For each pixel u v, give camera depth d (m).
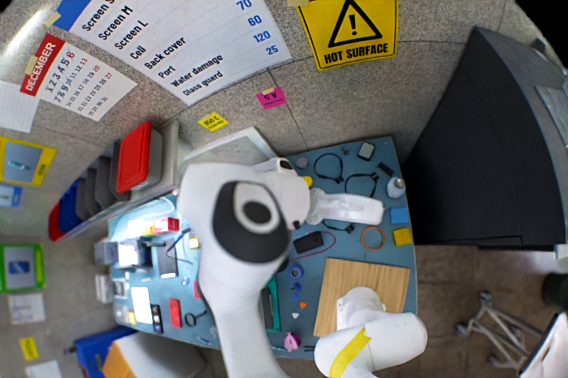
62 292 1.669
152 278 1.156
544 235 0.146
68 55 0.183
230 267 0.191
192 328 1.021
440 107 0.424
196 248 0.996
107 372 1.516
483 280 0.979
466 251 1.051
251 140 0.703
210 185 0.224
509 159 0.213
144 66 0.300
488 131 0.254
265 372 0.202
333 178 0.745
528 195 0.179
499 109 0.190
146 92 0.380
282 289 0.823
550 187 0.114
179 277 1.056
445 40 0.204
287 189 0.268
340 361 0.342
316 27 0.259
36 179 0.555
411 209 0.954
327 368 0.364
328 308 0.734
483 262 0.985
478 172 0.341
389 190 0.616
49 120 0.321
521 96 0.111
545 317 0.606
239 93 0.453
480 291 0.986
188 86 0.396
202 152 0.742
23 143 0.334
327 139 0.728
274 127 0.631
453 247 1.098
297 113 0.560
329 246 0.751
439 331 1.111
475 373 0.920
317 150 0.769
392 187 0.599
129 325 1.292
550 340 0.211
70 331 1.655
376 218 0.261
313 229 0.776
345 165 0.725
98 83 0.294
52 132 0.370
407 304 0.627
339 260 0.722
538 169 0.136
